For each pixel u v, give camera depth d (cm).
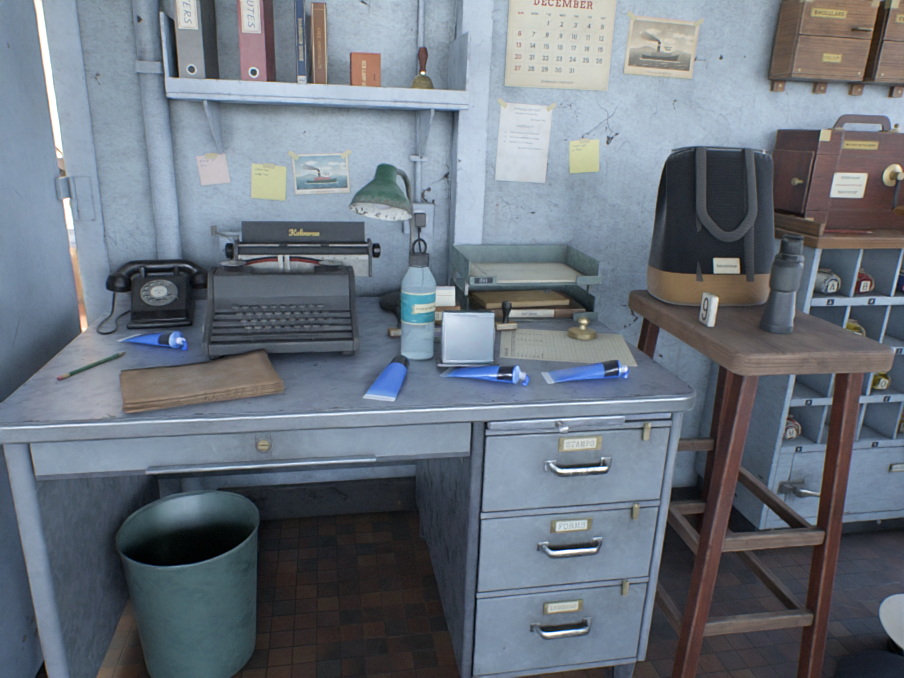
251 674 149.3
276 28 167.9
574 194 195.3
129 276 154.5
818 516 139.0
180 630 137.5
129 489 156.9
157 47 158.8
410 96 154.6
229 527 159.9
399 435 115.4
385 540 199.2
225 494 158.3
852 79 186.7
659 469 127.1
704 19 186.4
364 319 159.6
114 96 166.0
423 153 179.4
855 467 198.1
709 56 189.9
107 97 165.8
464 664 133.4
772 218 152.0
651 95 190.3
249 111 172.7
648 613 137.9
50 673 117.1
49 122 160.3
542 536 127.0
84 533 127.6
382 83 176.4
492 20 169.1
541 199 193.9
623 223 200.8
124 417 103.4
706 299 134.7
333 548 194.6
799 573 190.7
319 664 152.7
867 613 175.5
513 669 136.0
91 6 159.3
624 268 205.4
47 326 156.3
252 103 169.0
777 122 199.7
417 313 129.5
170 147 167.0
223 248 179.2
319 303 140.5
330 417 108.6
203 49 145.8
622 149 193.7
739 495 207.7
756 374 119.7
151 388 110.0
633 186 197.8
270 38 158.2
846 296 180.7
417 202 185.6
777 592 156.1
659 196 153.8
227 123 172.6
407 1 171.4
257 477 204.9
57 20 158.3
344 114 177.0
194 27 143.8
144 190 173.9
